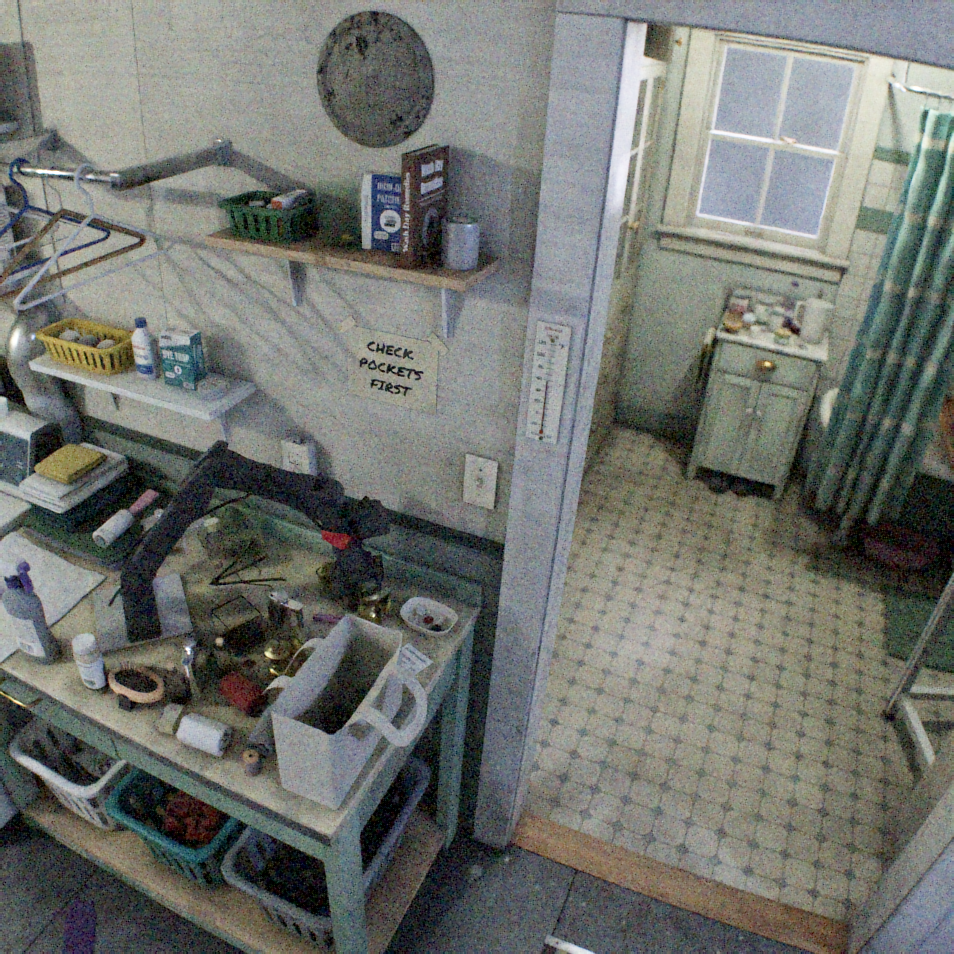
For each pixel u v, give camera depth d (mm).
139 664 1457
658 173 3625
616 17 1037
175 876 1927
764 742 2532
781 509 3732
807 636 2977
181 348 1609
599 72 1085
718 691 2724
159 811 2089
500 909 2021
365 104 1260
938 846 1567
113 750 1521
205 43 1336
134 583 1555
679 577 3262
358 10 1198
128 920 1917
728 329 3500
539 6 1087
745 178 3514
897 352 2720
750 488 3811
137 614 1618
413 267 1241
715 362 3569
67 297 1821
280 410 1706
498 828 2123
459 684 1774
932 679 2784
